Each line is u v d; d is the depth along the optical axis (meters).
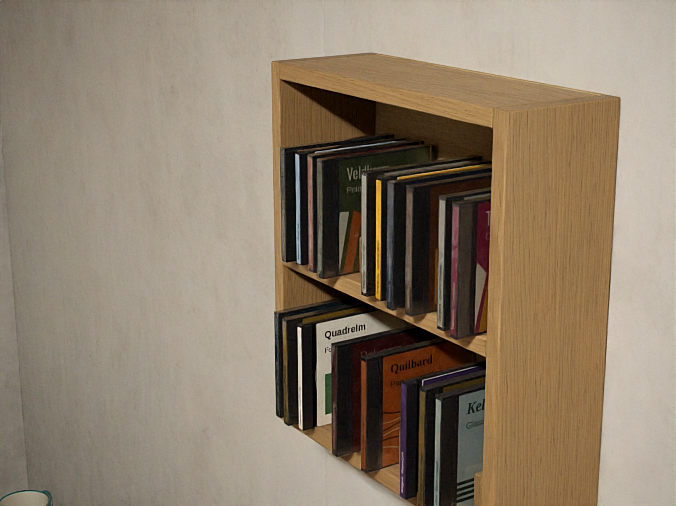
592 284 1.185
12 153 2.555
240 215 1.791
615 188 1.175
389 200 1.202
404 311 1.251
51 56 2.297
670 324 1.144
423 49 1.383
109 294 2.242
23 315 2.654
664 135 1.116
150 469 2.209
